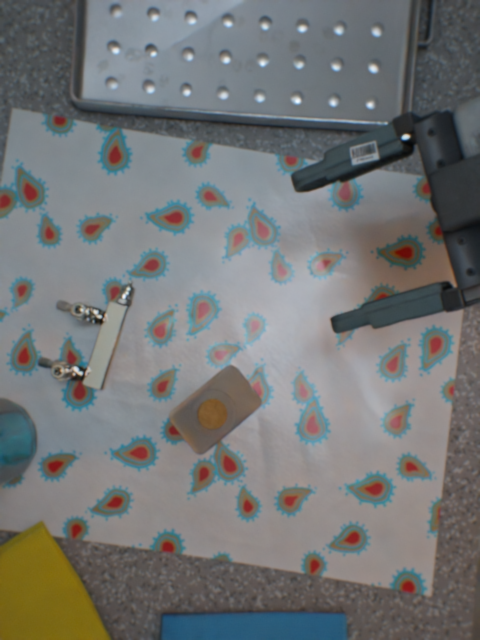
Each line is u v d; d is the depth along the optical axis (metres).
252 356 0.572
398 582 0.560
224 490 0.565
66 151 0.584
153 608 0.561
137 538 0.564
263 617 0.555
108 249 0.579
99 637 0.551
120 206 0.581
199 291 0.576
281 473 0.566
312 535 0.563
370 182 0.580
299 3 0.588
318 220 0.579
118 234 0.579
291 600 0.560
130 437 0.569
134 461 0.567
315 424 0.568
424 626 0.559
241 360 0.572
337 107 0.582
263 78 0.584
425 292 0.397
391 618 0.559
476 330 0.573
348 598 0.560
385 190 0.580
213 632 0.550
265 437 0.568
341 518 0.563
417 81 0.586
